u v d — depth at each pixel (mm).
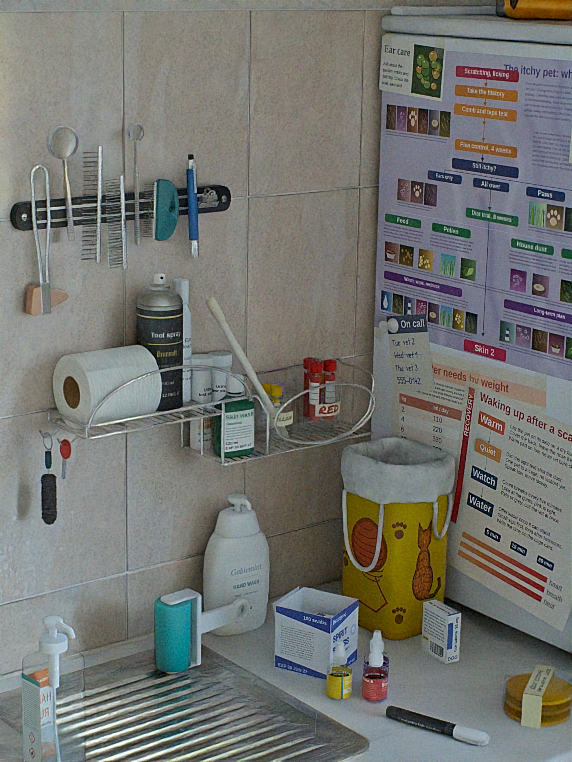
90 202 2045
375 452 2320
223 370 2116
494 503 2243
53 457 2109
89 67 2020
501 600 2263
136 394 2046
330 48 2250
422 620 2283
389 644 2254
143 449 2196
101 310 2107
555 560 2164
